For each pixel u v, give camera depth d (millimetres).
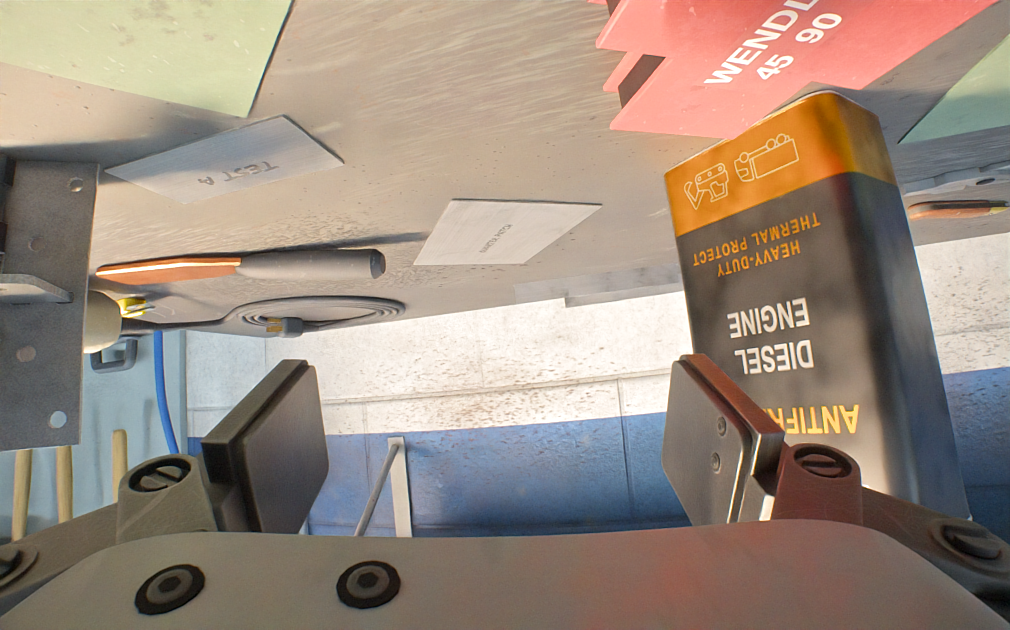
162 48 133
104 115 163
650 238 424
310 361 839
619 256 481
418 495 748
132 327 414
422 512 742
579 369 710
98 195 225
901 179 316
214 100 164
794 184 206
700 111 172
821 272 195
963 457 547
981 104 211
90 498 932
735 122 182
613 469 675
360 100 182
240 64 147
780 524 51
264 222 295
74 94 149
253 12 126
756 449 78
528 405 723
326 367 828
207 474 79
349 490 782
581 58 169
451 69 169
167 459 74
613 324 706
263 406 89
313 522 792
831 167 191
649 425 671
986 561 56
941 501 171
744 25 125
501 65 170
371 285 499
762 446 78
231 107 170
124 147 187
